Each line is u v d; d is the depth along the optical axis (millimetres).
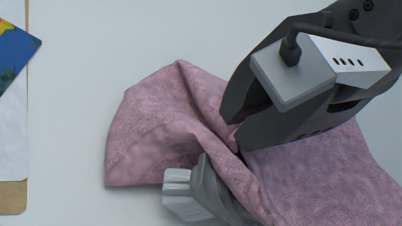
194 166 654
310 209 650
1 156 715
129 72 776
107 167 696
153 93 714
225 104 617
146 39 798
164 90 731
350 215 651
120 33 798
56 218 695
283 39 444
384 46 423
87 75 770
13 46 772
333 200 659
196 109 729
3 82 751
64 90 759
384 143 766
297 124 564
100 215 700
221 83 725
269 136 585
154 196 714
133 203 709
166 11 817
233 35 811
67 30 793
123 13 811
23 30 782
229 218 661
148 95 708
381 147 764
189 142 661
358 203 660
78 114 748
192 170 651
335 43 489
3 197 697
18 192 701
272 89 453
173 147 675
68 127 740
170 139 662
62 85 761
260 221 621
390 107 788
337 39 420
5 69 758
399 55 535
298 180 671
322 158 701
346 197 663
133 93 718
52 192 706
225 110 619
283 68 456
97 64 777
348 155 710
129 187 716
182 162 687
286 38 432
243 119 632
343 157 707
